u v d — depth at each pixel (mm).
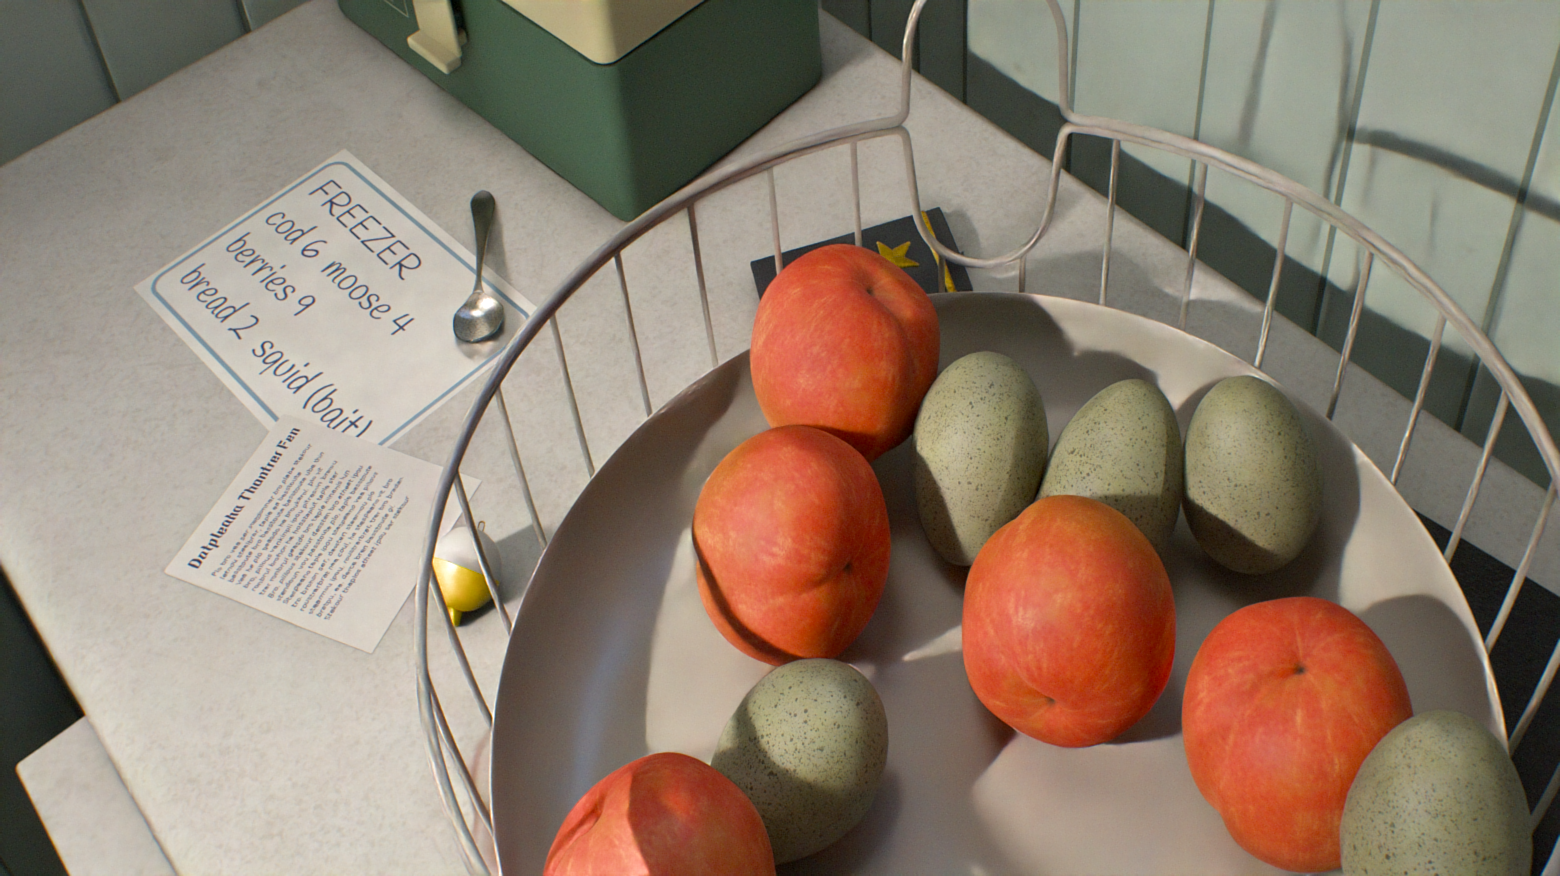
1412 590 627
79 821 662
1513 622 650
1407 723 498
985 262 711
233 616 702
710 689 651
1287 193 627
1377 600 641
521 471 619
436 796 636
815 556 599
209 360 808
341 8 998
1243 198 894
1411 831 482
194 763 654
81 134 942
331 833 629
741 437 719
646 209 853
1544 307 767
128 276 856
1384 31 770
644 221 638
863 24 1109
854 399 638
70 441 779
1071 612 564
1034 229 830
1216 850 589
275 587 710
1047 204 688
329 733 659
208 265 856
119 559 728
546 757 621
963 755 623
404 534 725
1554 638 644
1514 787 483
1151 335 705
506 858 567
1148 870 586
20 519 748
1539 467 813
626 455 679
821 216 848
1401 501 628
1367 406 735
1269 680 547
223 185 901
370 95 948
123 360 813
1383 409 733
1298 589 661
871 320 640
